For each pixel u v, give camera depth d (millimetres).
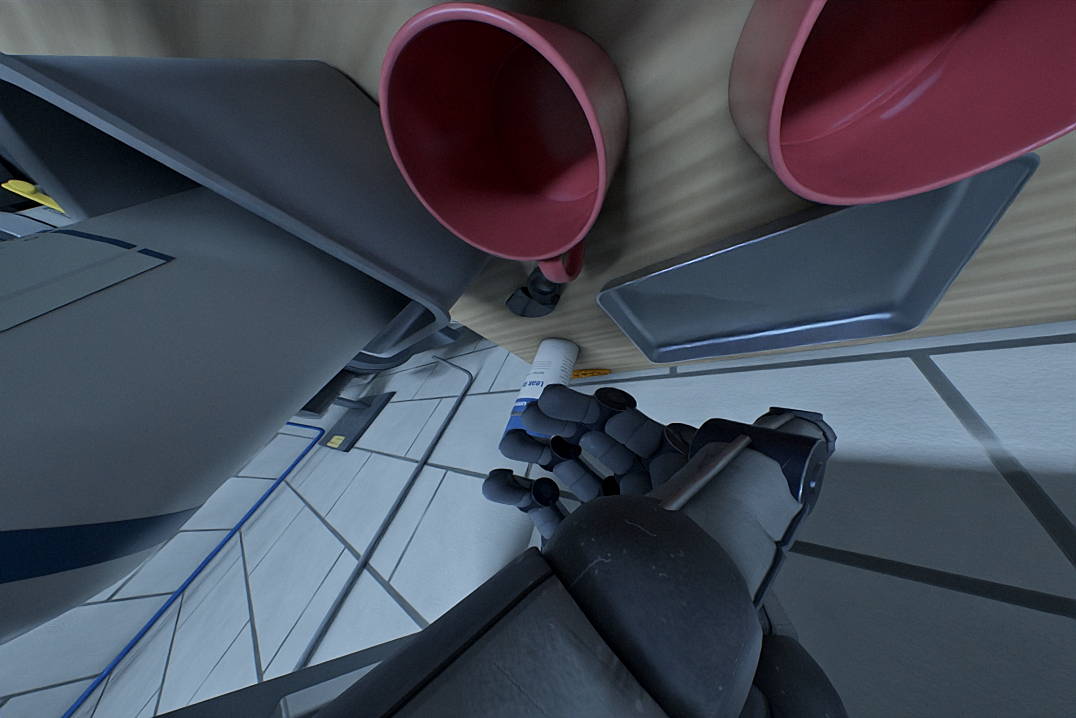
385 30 116
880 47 98
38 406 64
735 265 197
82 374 69
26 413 63
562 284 250
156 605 818
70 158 91
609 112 88
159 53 136
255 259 100
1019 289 181
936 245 156
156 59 84
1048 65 69
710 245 179
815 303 219
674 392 346
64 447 67
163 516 85
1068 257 157
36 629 685
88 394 70
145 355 77
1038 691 127
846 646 162
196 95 87
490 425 528
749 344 269
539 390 292
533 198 167
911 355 237
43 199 595
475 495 421
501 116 135
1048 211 138
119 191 110
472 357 830
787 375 284
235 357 93
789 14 61
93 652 734
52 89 65
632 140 138
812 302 218
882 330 213
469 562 346
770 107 66
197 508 98
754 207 159
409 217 136
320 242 101
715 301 235
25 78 63
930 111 91
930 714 136
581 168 152
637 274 205
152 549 89
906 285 188
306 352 113
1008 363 202
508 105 130
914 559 168
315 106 115
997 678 133
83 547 70
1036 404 182
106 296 75
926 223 150
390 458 675
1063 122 62
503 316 321
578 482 87
